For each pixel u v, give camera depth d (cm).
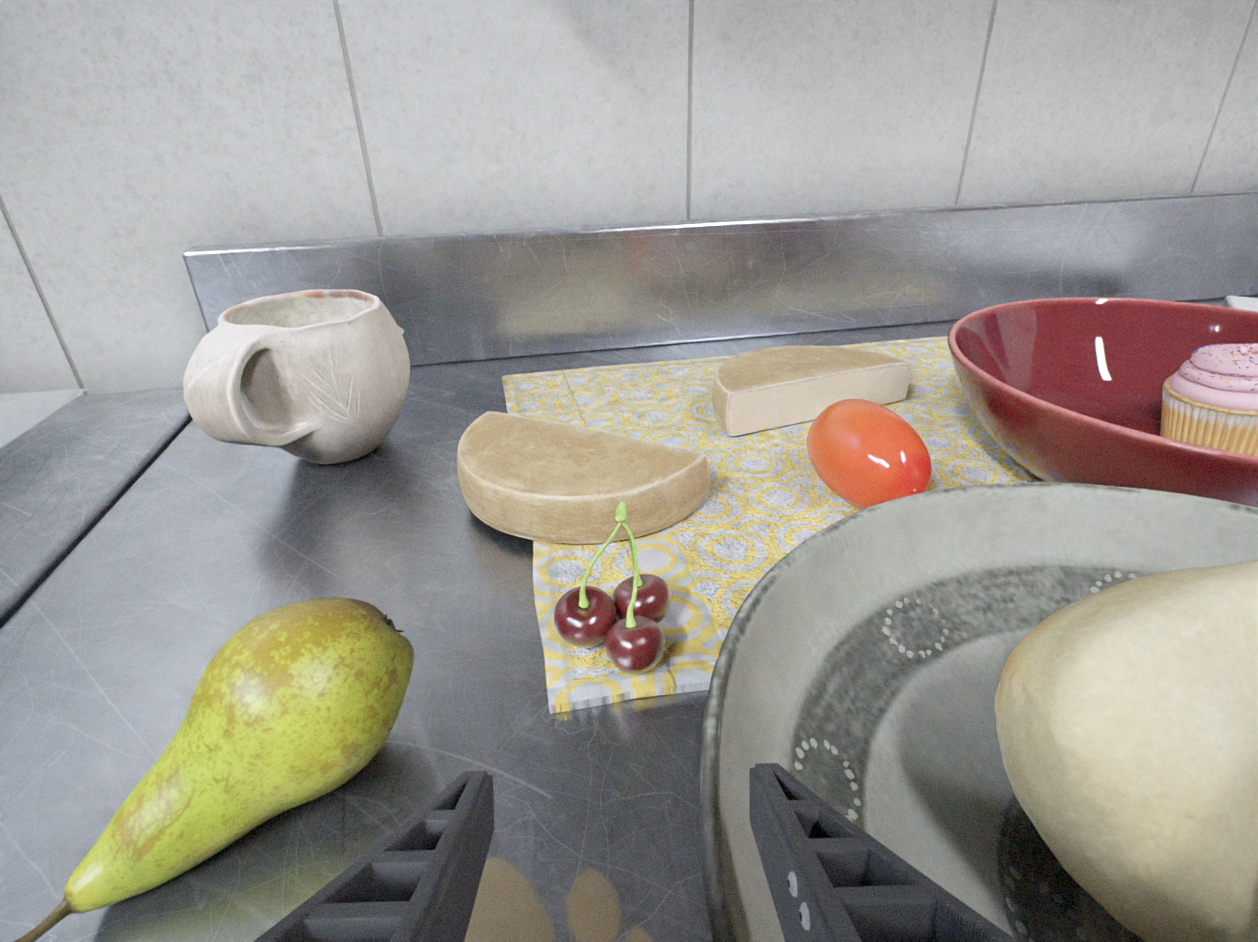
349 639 19.5
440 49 48.7
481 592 29.7
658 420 44.0
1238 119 62.9
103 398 50.5
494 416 38.3
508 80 50.3
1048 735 14.3
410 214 53.3
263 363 34.5
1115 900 13.8
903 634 20.9
